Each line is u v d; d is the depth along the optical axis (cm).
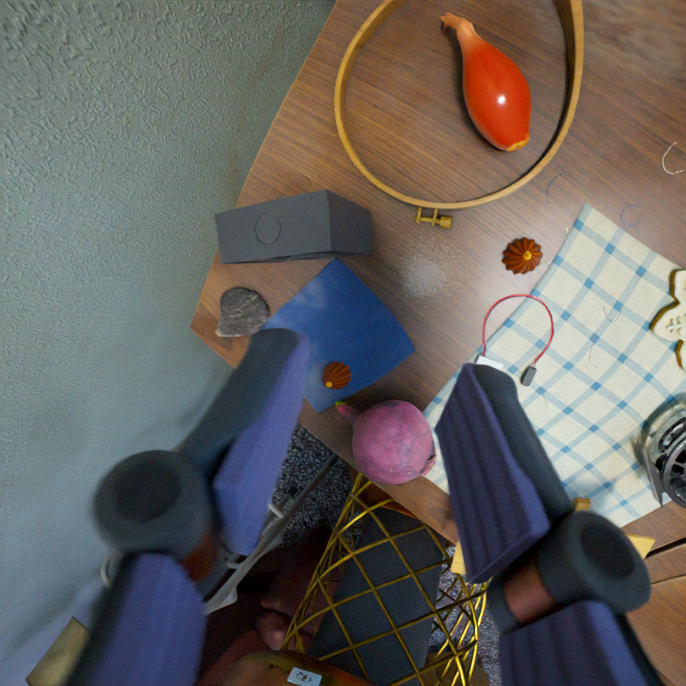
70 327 46.9
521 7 15.5
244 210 18.7
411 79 19.4
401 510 101.1
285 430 6.6
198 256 65.5
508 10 15.8
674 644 26.1
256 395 5.3
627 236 17.8
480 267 22.6
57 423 56.7
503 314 23.1
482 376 6.8
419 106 20.0
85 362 55.0
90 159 32.5
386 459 22.8
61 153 29.2
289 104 23.2
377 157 22.5
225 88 41.0
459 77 18.3
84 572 119.2
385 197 23.3
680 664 26.6
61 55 24.4
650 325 18.9
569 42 15.1
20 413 46.2
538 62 16.2
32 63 23.5
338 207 18.1
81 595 134.6
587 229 18.7
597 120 16.1
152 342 71.0
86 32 24.7
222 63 37.2
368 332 27.5
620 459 22.7
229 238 19.8
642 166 16.0
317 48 20.7
